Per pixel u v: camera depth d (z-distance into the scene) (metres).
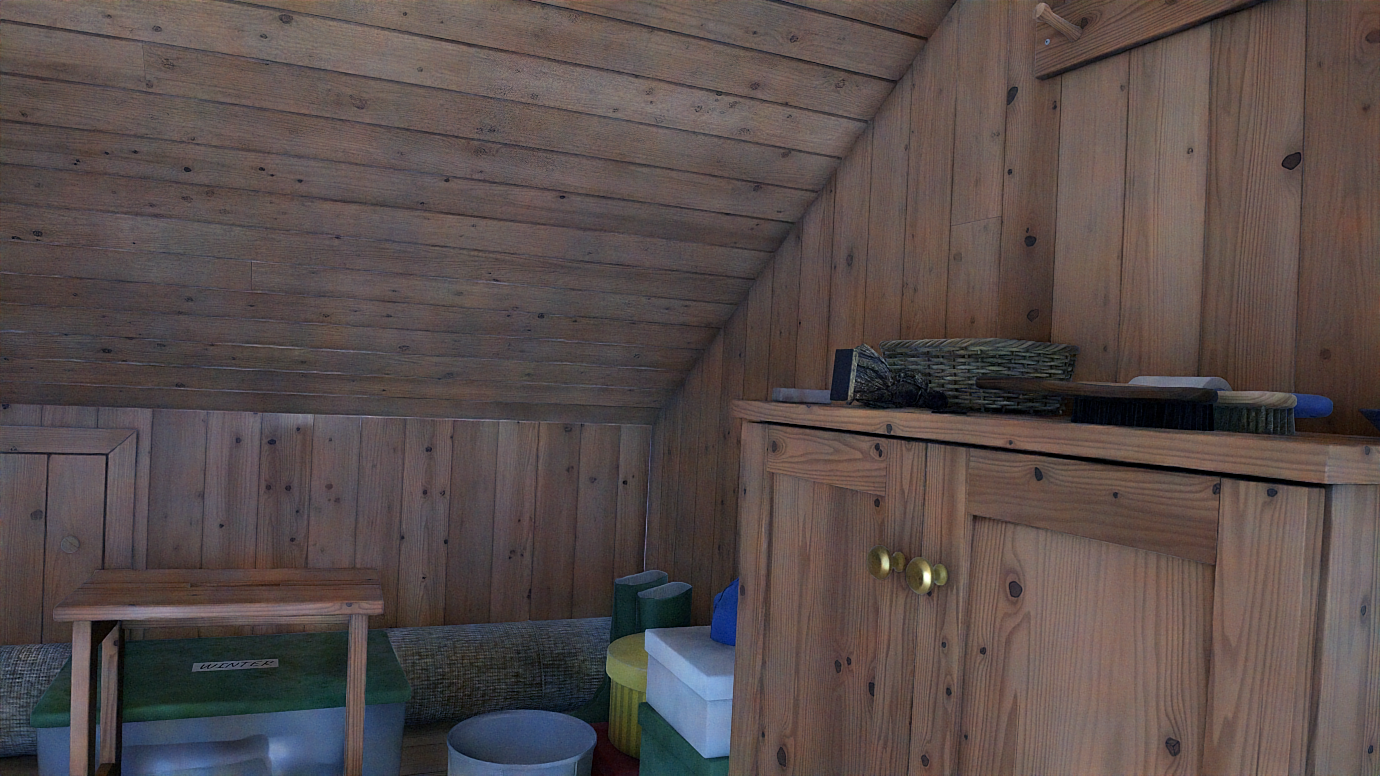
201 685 1.505
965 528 0.845
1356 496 0.576
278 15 1.287
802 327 1.868
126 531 2.042
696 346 2.253
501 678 2.132
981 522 0.836
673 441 2.429
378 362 2.073
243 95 1.393
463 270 1.848
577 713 2.101
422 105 1.473
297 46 1.337
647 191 1.744
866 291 1.672
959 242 1.450
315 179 1.568
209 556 2.125
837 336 1.752
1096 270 1.202
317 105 1.435
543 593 2.454
